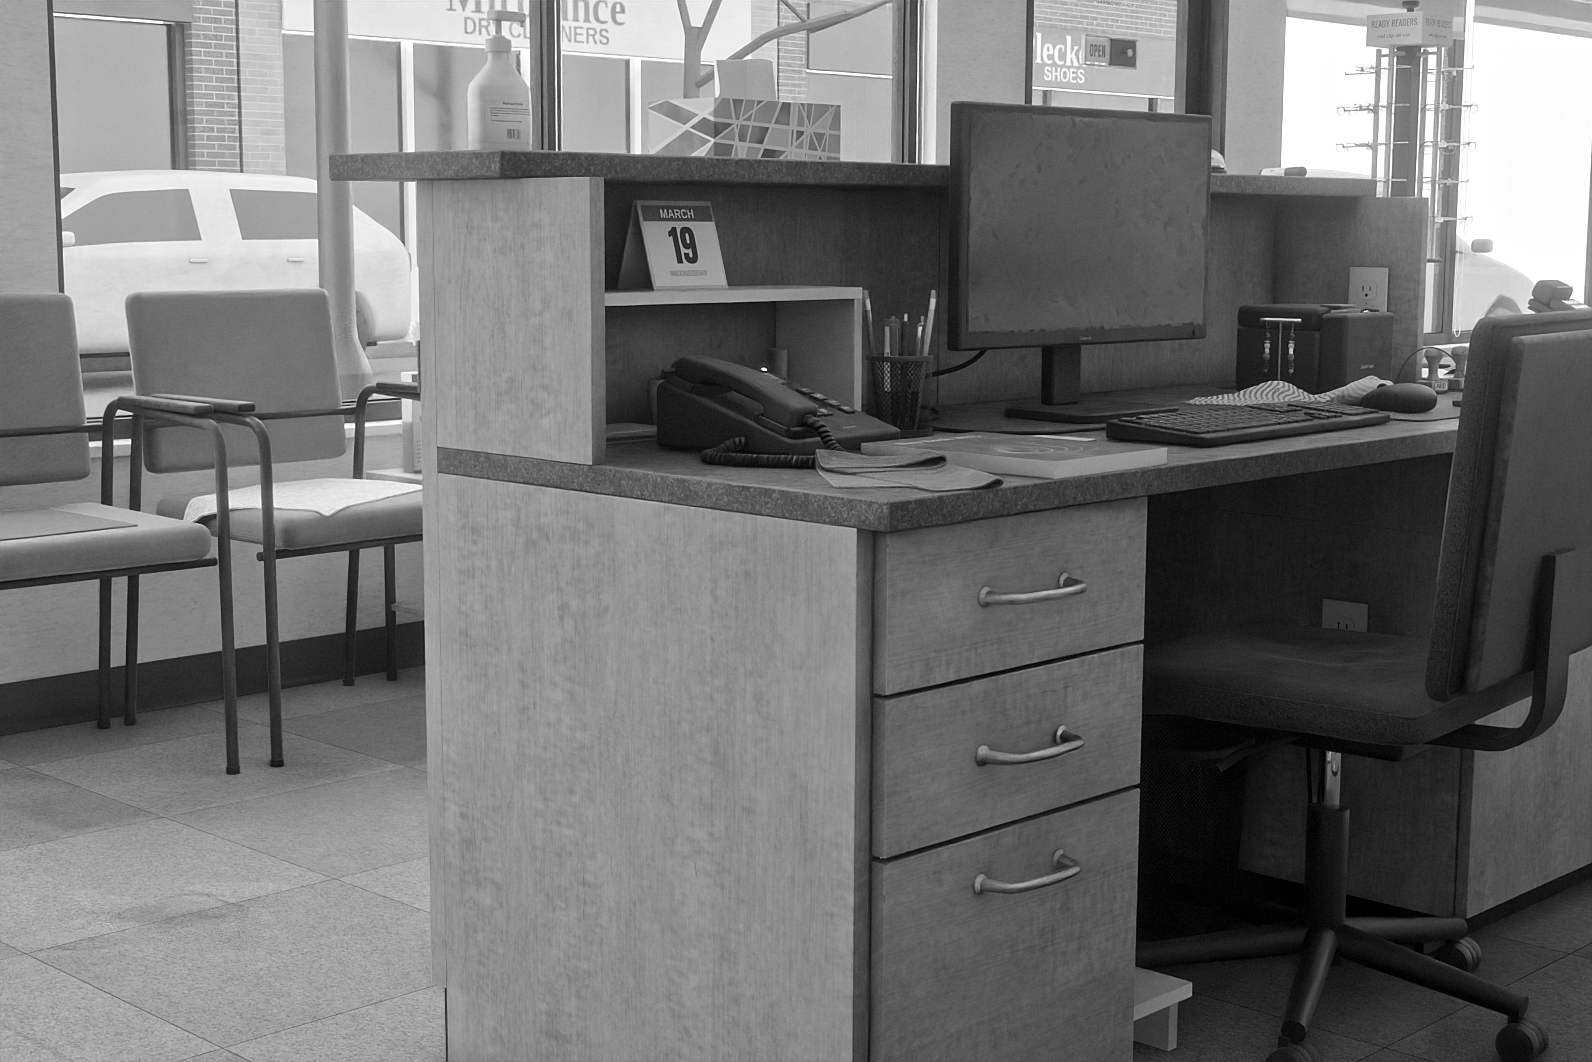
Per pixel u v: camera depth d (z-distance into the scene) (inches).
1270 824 126.95
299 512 161.90
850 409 100.77
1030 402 126.42
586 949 95.90
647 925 92.92
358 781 157.42
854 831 84.02
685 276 104.36
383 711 179.96
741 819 88.28
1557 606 101.60
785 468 91.73
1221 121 279.74
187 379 173.61
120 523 154.69
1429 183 290.35
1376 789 121.95
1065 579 90.16
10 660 171.14
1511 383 94.56
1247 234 144.66
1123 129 116.87
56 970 117.46
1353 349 127.94
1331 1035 108.90
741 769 88.01
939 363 124.03
